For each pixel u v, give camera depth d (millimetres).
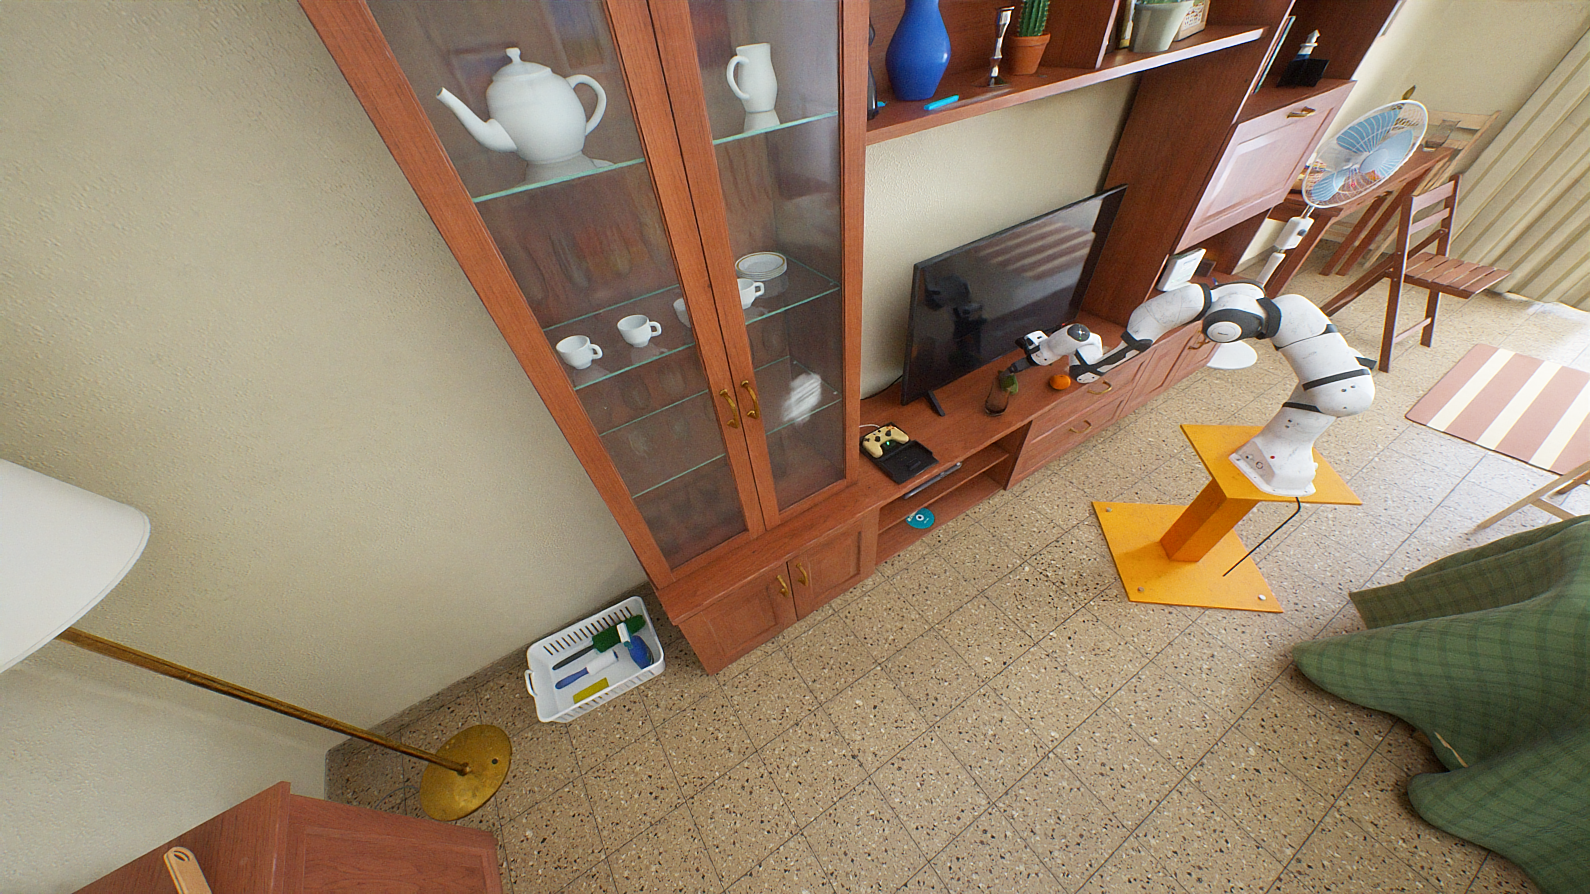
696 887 1363
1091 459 2345
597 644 1836
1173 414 2512
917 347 1651
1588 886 1101
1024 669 1696
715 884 1364
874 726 1610
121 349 838
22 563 642
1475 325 2810
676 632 1903
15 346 775
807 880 1353
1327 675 1472
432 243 975
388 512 1259
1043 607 1847
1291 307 1231
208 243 818
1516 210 2795
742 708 1685
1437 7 2659
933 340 1675
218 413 958
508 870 1426
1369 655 1382
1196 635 1726
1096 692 1625
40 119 669
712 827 1456
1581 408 2297
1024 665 1705
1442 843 1295
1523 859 1199
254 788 1355
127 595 1063
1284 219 2556
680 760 1589
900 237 1616
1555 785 1090
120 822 1051
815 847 1402
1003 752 1527
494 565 1544
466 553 1461
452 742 1676
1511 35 2624
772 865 1382
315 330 960
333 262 914
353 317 980
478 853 1336
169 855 798
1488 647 1179
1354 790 1388
